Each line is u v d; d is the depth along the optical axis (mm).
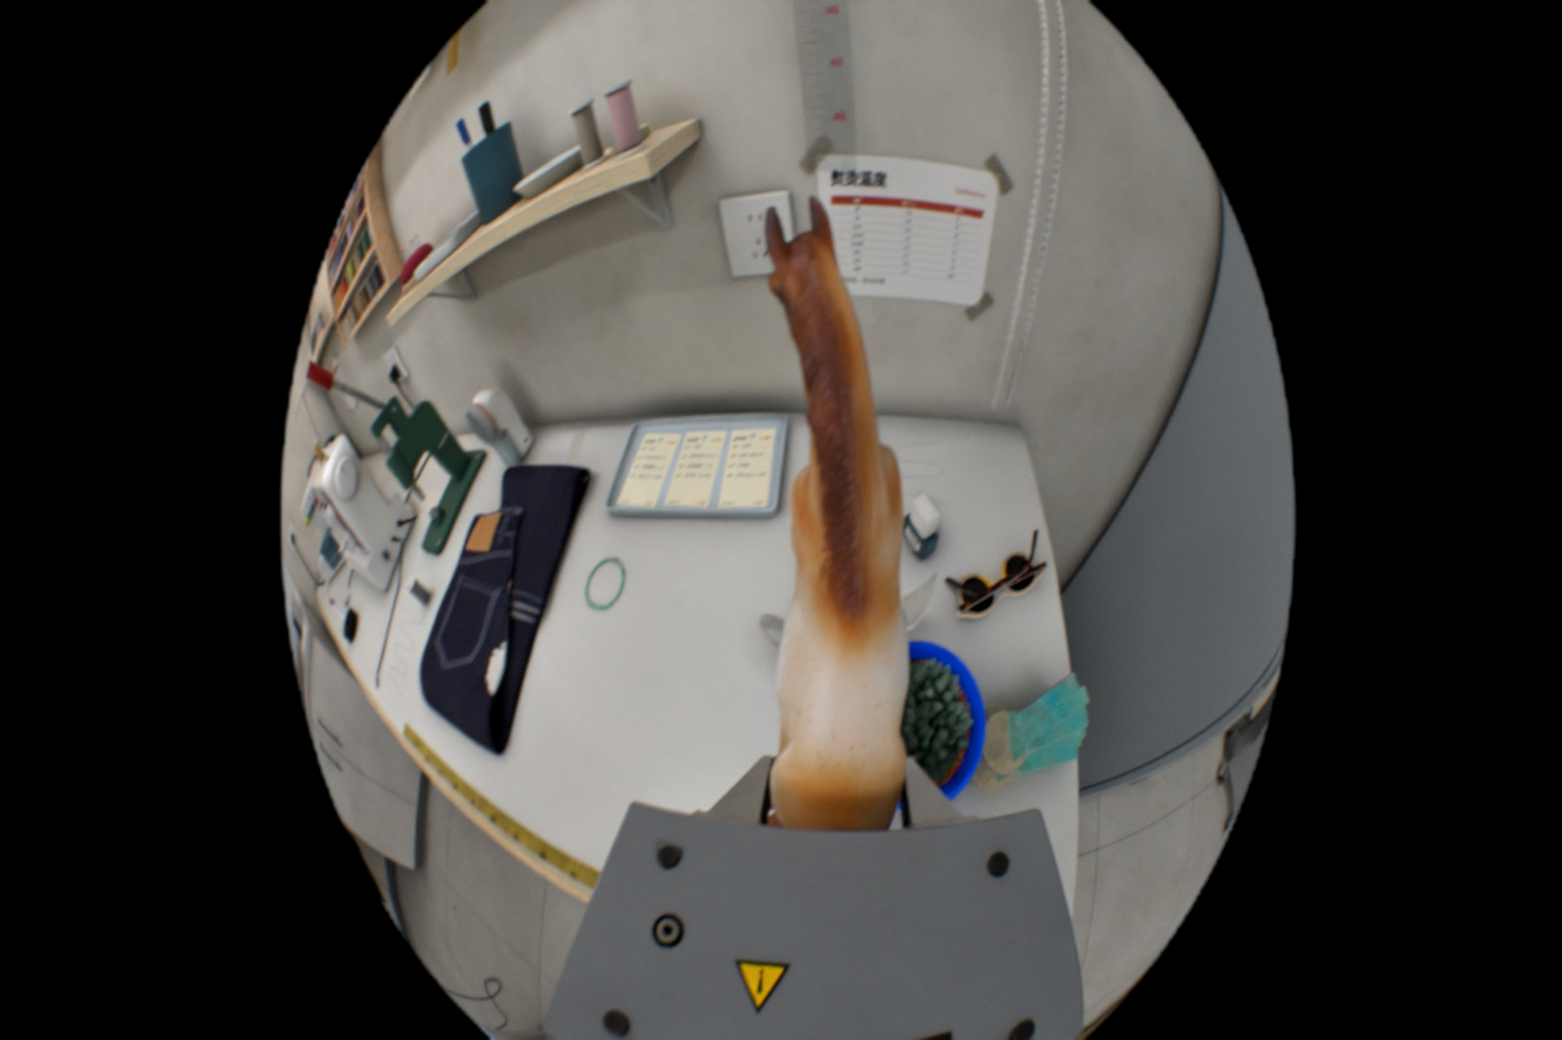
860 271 435
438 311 496
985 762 311
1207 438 328
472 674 403
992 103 261
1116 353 413
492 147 248
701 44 261
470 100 237
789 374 563
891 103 292
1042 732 307
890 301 458
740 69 283
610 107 221
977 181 327
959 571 448
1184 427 389
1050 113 241
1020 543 453
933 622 422
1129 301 353
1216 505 311
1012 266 385
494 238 286
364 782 564
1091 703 647
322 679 447
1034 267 377
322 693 427
